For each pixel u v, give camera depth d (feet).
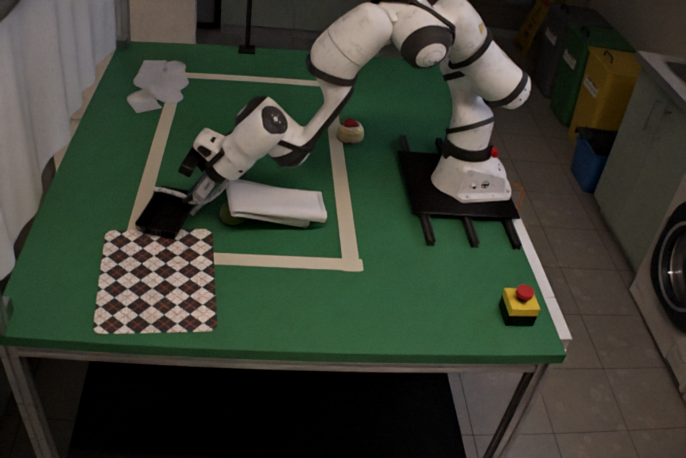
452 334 4.742
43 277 4.675
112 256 4.936
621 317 9.141
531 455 7.174
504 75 5.133
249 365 4.557
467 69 5.075
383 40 4.479
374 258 5.296
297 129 4.983
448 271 5.278
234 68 7.646
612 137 11.546
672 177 8.635
